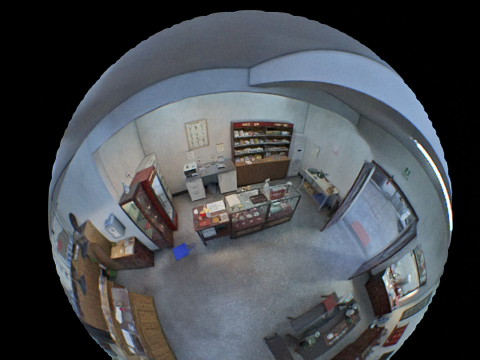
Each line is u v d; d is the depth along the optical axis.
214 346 1.327
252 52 0.297
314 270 2.515
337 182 3.117
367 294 1.779
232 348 1.341
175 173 3.292
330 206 3.658
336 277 2.332
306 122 3.312
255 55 0.350
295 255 2.781
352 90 0.191
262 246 2.926
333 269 2.480
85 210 0.693
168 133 2.308
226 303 2.053
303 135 3.488
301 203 3.857
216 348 1.296
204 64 0.438
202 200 3.789
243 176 3.903
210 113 2.393
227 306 2.012
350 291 2.004
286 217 3.168
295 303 2.048
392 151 1.038
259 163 3.727
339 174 2.949
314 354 0.758
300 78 0.377
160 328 1.258
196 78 0.642
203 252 2.752
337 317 1.201
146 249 2.243
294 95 1.107
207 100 2.068
